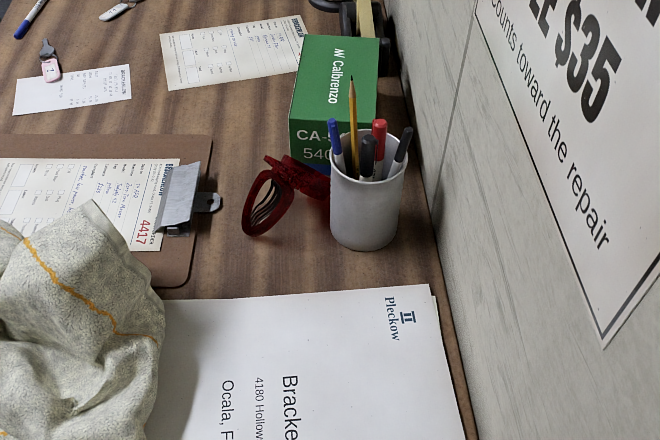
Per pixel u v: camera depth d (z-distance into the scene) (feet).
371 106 2.193
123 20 3.045
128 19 3.052
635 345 0.871
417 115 2.414
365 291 1.992
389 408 1.736
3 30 2.978
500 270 1.461
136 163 2.372
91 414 1.600
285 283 2.026
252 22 3.043
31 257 1.556
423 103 2.289
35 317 1.590
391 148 2.004
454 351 1.869
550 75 1.119
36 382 1.587
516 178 1.327
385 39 2.636
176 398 1.749
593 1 0.947
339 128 2.164
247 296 1.992
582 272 1.021
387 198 1.922
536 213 1.221
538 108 1.181
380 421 1.711
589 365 1.016
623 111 0.872
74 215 1.622
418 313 1.939
